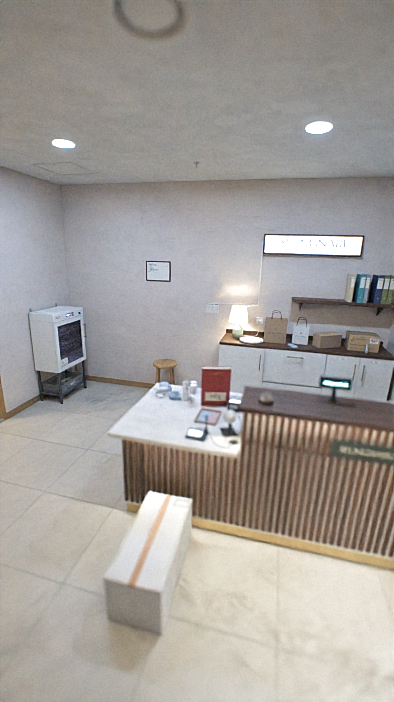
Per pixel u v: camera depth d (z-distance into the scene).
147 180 3.648
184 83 1.554
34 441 3.135
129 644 1.507
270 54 1.305
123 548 1.682
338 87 1.540
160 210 3.782
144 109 1.849
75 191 3.976
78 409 3.810
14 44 1.271
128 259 4.044
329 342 3.397
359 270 3.430
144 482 2.198
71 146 2.511
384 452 1.711
